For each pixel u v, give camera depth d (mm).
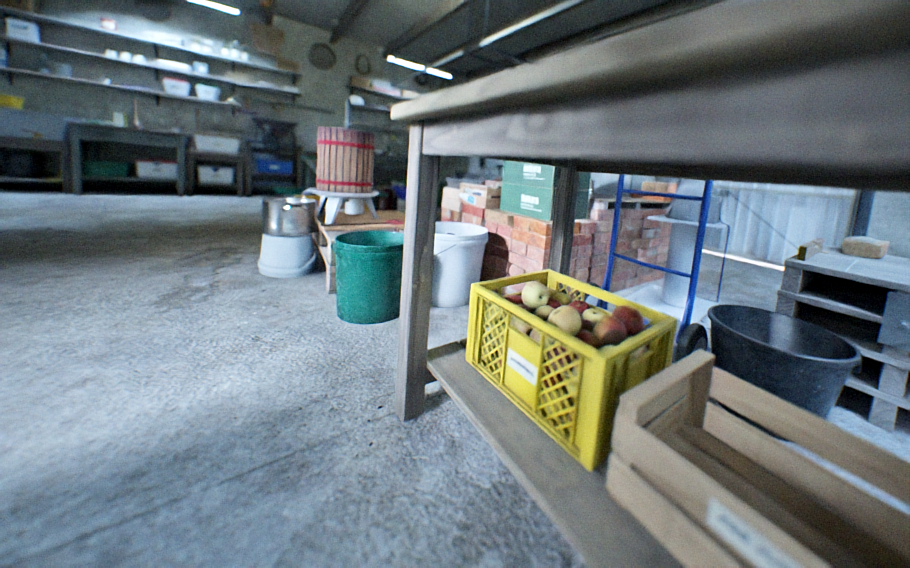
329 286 1569
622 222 1903
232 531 561
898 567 457
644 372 678
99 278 1516
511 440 623
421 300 813
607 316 695
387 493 650
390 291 1335
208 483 638
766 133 253
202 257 1928
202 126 4568
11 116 3294
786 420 577
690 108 297
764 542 364
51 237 2046
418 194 769
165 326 1169
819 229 2854
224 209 3496
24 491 595
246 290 1530
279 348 1099
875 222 2568
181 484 631
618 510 508
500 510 637
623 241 1941
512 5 4010
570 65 345
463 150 612
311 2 4403
